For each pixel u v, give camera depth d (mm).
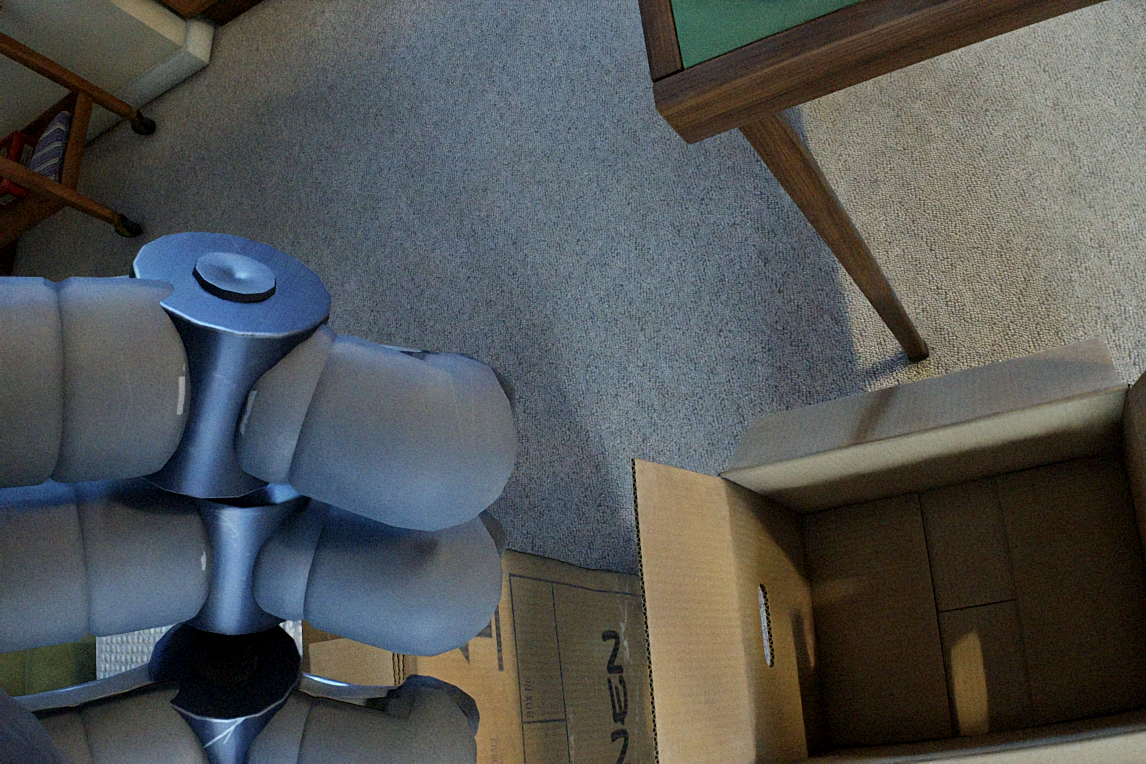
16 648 67
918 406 923
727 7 593
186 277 62
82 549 67
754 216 1331
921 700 1037
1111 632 950
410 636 77
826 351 1225
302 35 2022
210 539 74
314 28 2006
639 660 1171
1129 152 1079
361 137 1813
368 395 63
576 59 1582
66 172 1968
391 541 76
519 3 1692
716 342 1310
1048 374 867
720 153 1387
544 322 1469
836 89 589
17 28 1983
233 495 67
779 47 563
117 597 69
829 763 885
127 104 2152
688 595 859
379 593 75
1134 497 925
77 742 70
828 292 1245
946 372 1137
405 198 1701
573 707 1005
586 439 1375
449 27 1772
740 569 940
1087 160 1106
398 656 817
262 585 76
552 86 1592
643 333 1374
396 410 63
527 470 1413
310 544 75
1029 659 988
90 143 2428
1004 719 990
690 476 912
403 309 1629
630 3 1555
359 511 67
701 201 1382
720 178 1376
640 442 1330
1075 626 972
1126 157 1080
